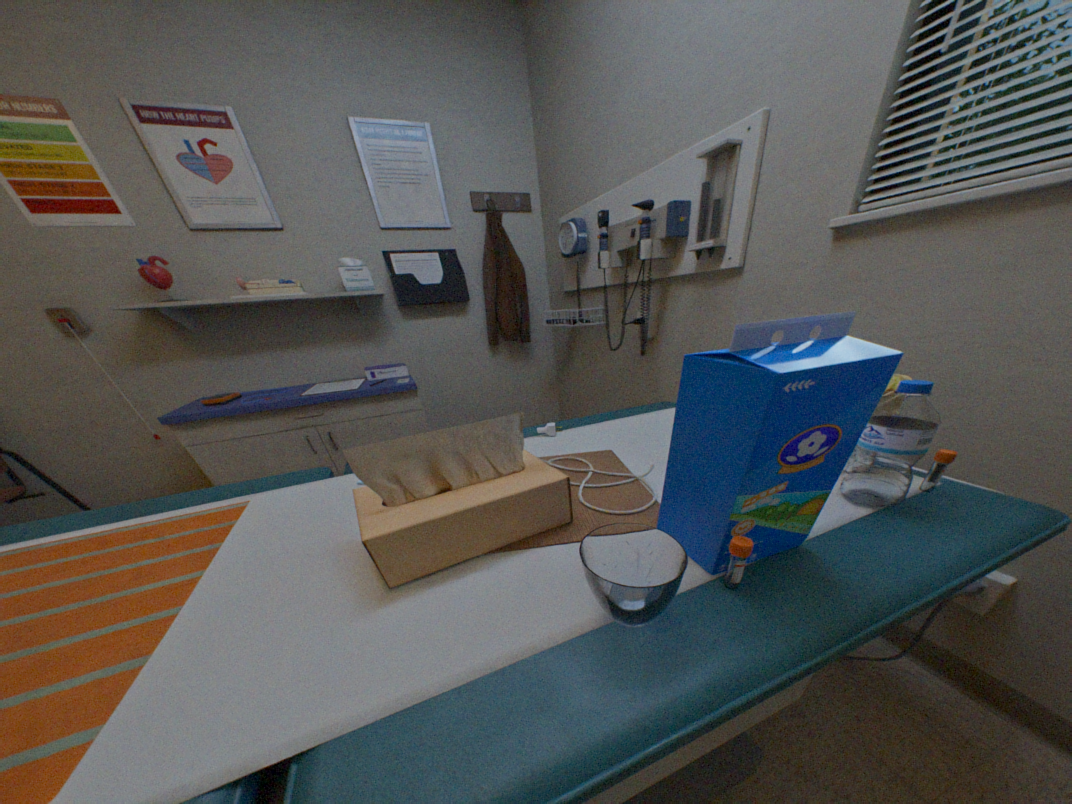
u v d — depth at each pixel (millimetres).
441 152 1538
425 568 384
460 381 2035
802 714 774
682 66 923
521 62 1499
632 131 1130
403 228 1612
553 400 2320
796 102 736
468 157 1580
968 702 772
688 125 958
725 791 639
